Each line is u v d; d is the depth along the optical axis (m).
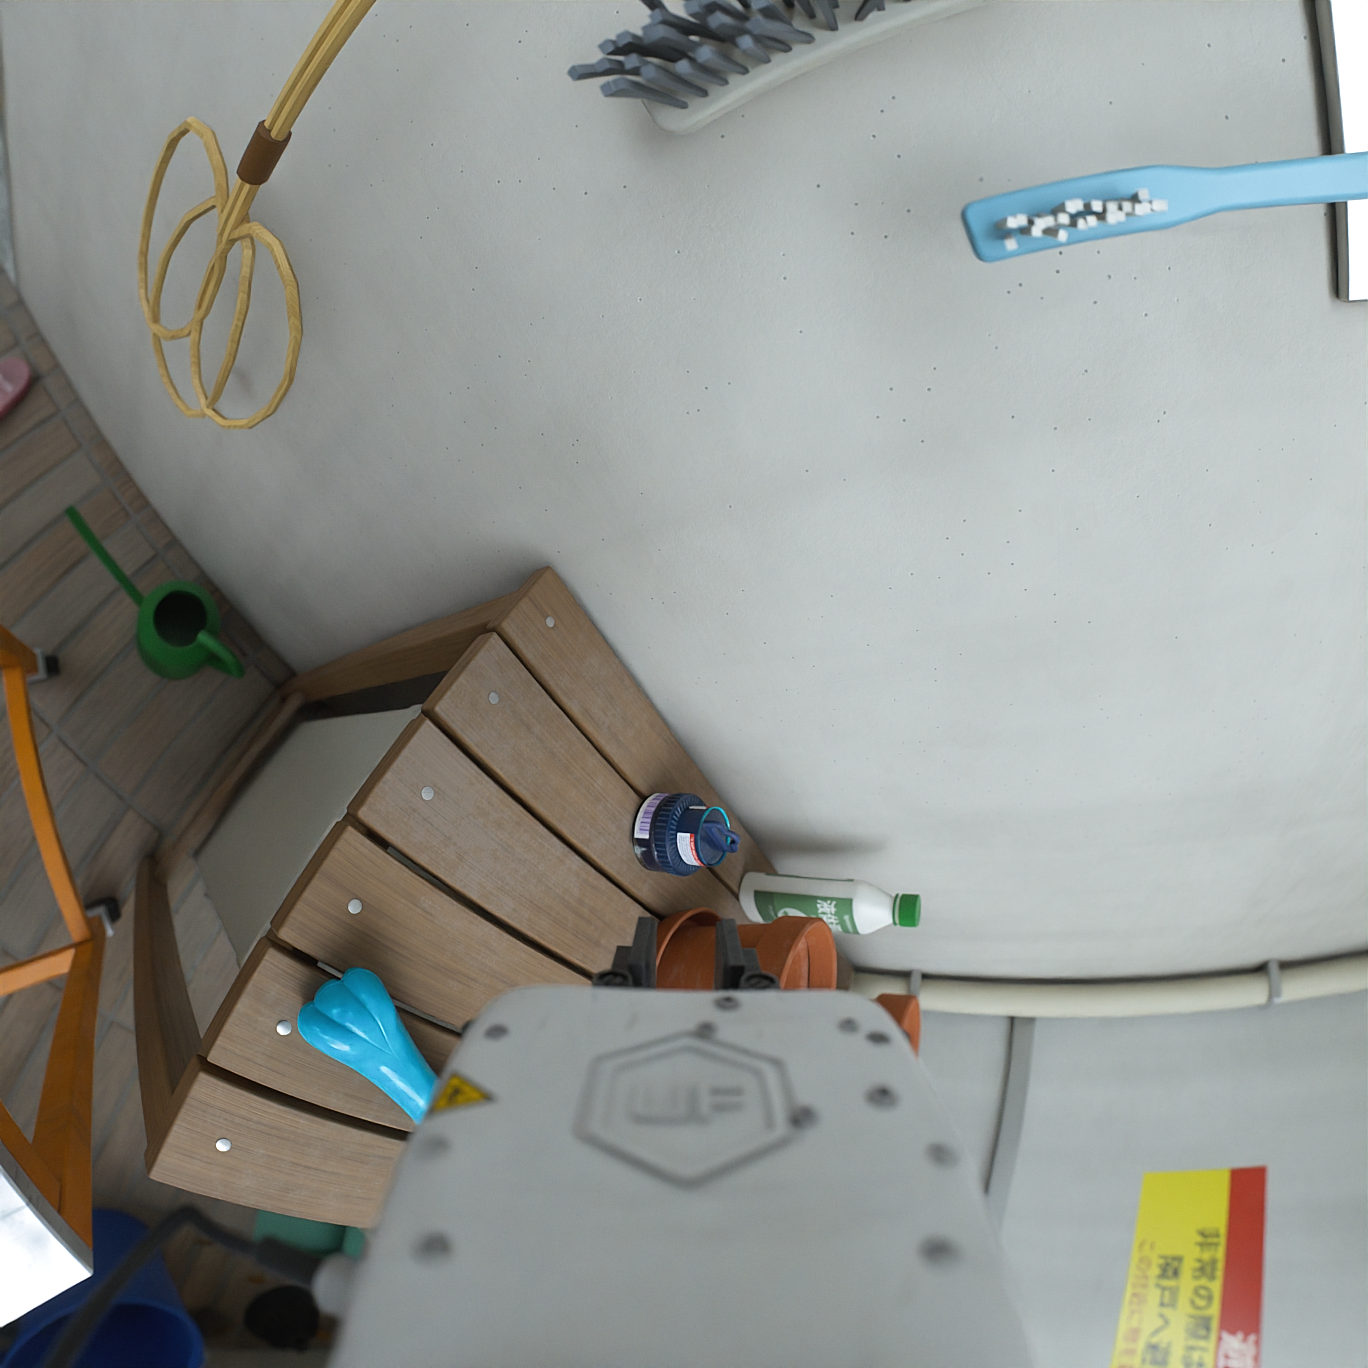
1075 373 0.158
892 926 0.616
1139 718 0.259
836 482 0.237
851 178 0.139
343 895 0.192
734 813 0.515
